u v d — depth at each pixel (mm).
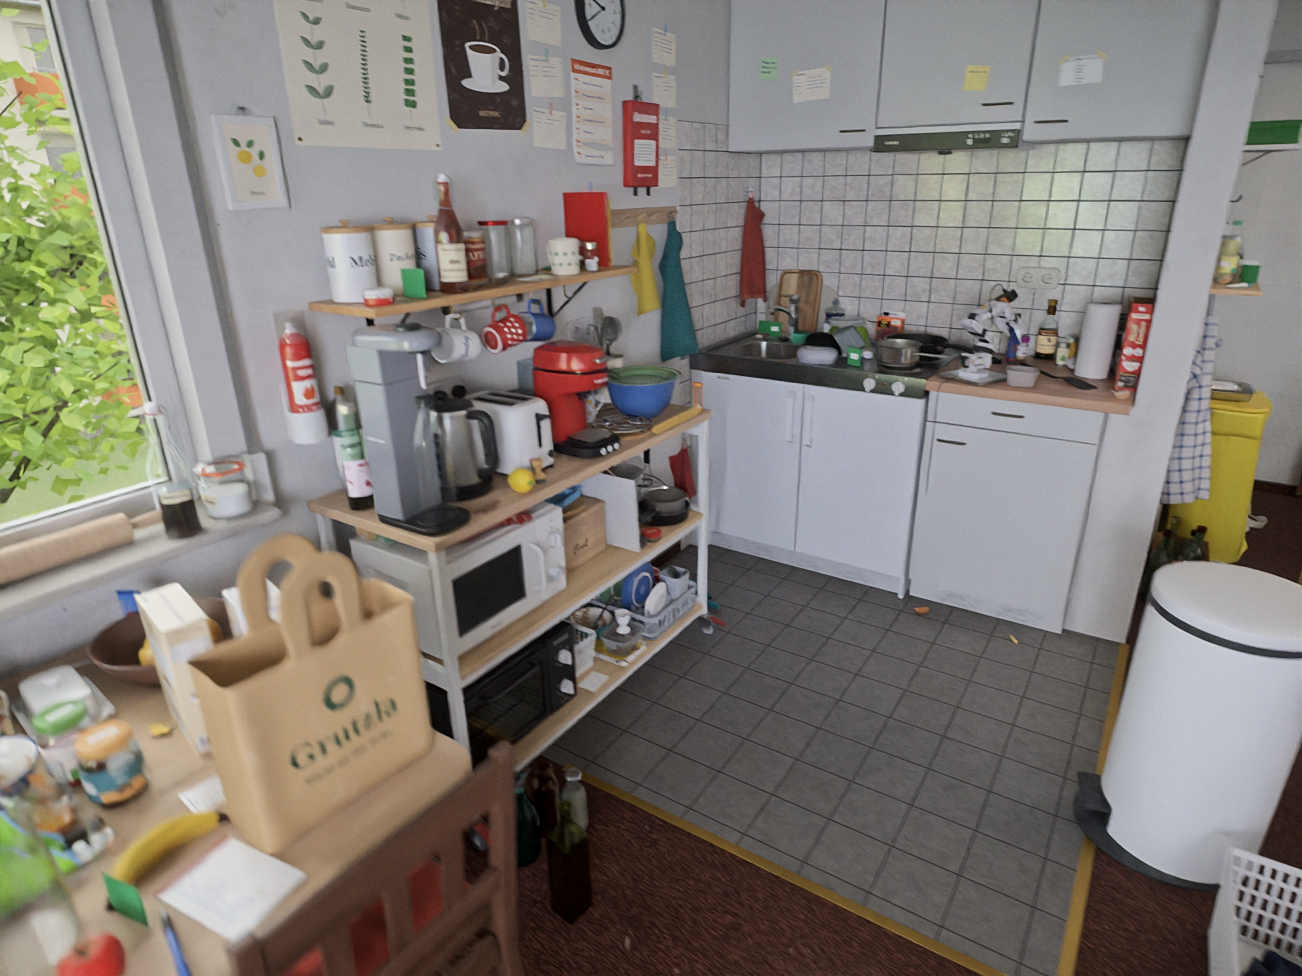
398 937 1033
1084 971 1630
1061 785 2132
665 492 2687
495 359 2329
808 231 3445
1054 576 2728
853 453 2995
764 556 3449
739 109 3120
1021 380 2628
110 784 1089
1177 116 2368
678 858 1925
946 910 1774
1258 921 1730
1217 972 1543
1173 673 1714
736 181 3319
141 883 990
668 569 2683
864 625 2918
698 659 2729
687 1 2783
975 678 2597
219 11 1517
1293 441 3941
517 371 2418
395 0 1825
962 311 3192
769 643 2816
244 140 1589
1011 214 2983
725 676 2632
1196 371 2836
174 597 1226
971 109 2669
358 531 1908
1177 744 1736
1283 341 3838
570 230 2433
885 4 2720
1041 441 2613
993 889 1824
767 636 2859
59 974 829
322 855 1031
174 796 1131
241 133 1582
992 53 2583
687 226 3067
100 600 1542
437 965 1198
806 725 2388
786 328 3576
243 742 958
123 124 1453
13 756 1159
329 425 1900
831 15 2821
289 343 1702
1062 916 1753
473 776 1059
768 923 1751
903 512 2957
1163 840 1815
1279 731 1641
